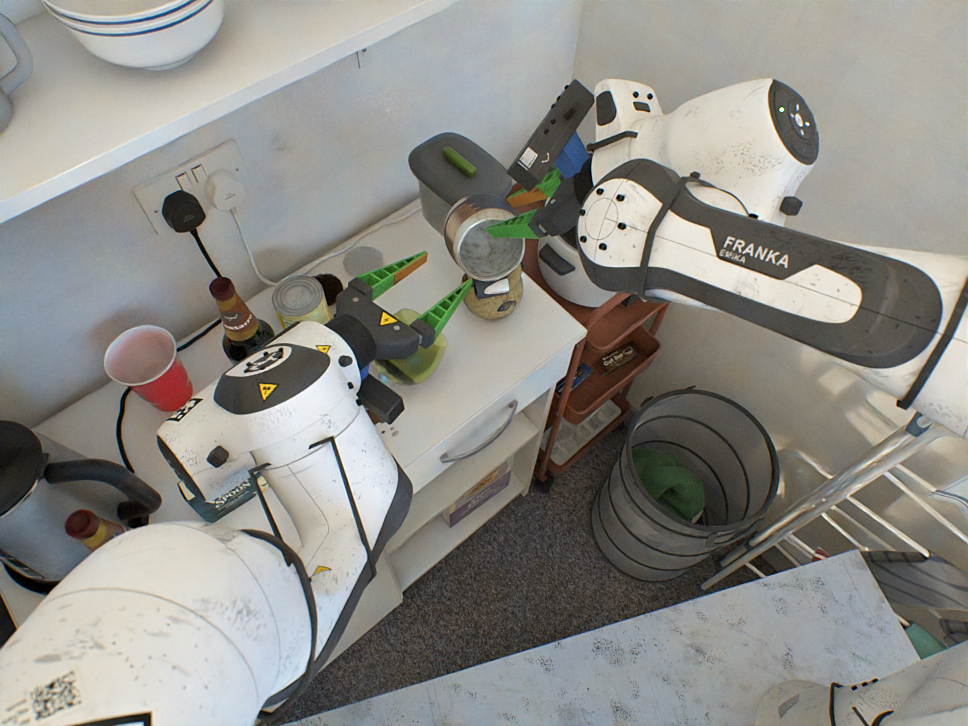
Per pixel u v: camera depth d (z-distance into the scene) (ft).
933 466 3.790
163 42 1.802
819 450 4.468
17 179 1.756
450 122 3.828
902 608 4.718
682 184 1.510
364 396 2.337
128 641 0.846
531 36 3.786
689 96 3.673
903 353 1.193
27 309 2.827
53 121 1.871
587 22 3.950
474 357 3.442
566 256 3.751
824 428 4.312
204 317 3.576
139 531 1.054
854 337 1.229
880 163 3.049
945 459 3.697
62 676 0.789
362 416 1.758
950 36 2.558
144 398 3.093
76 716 0.755
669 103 3.810
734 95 1.687
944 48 2.596
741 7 3.150
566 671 2.930
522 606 5.501
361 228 3.947
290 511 1.738
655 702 2.872
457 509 5.250
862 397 3.915
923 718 1.781
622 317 4.074
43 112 1.889
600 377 5.019
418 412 3.278
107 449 3.158
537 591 5.563
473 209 2.572
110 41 1.765
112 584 0.923
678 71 3.637
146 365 3.221
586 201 1.664
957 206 2.890
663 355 5.276
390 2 2.178
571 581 5.607
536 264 4.274
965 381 1.171
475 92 3.794
